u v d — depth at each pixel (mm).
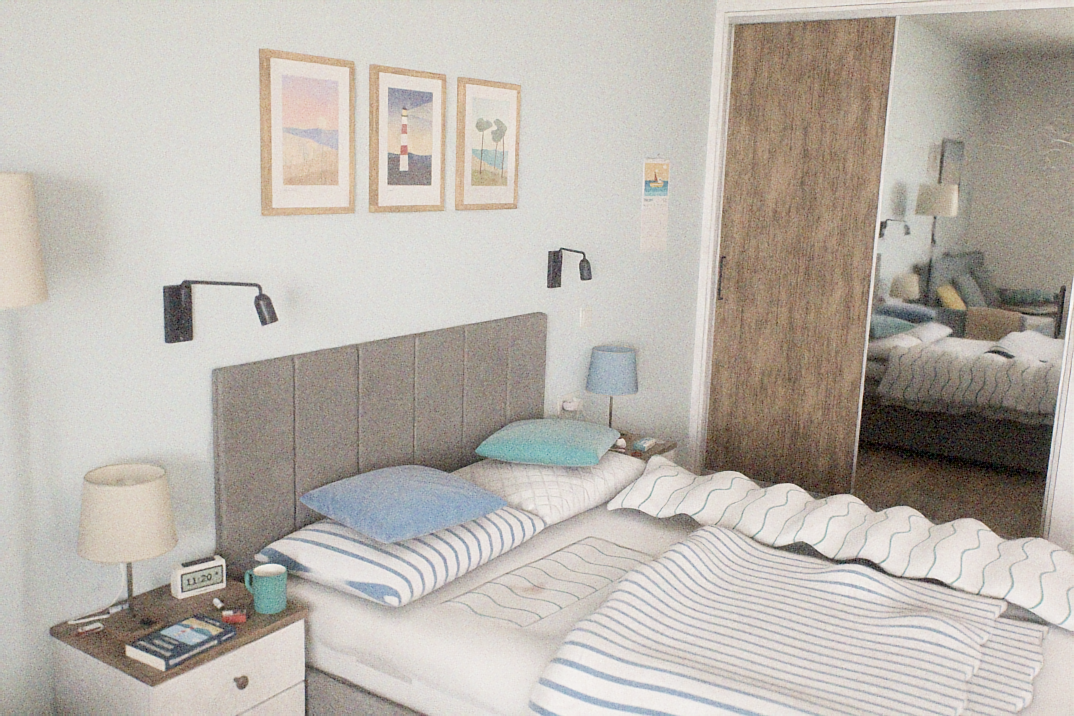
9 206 1757
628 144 4180
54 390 2247
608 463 3361
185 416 2545
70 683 2293
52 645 2326
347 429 2955
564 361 3994
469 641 2313
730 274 4860
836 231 4546
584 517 3183
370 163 2953
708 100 4736
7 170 2098
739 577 2584
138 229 2366
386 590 2432
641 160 4288
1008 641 2369
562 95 3736
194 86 2439
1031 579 2573
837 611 2411
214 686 2245
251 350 2691
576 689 2033
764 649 2209
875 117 4385
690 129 4624
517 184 3539
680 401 4920
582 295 4039
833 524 2893
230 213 2576
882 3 4273
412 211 3109
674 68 4420
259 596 2394
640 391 4561
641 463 3457
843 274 4554
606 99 3992
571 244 3922
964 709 2059
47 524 2276
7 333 2143
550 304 3856
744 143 4733
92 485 2188
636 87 4172
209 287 2553
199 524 2626
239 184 2587
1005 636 2394
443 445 3340
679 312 4781
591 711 2015
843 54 4425
